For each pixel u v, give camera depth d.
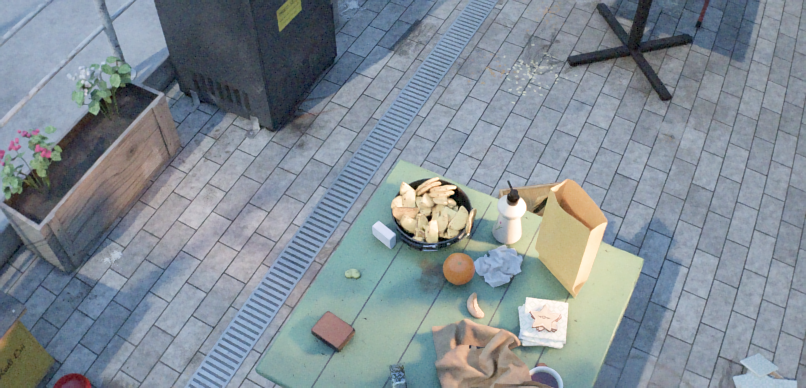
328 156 3.001
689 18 3.577
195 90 3.110
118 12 2.870
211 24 2.714
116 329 2.514
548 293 1.797
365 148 3.024
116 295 2.597
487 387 1.641
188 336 2.508
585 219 1.647
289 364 1.676
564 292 1.798
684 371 2.446
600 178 2.951
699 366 2.457
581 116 3.152
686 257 2.728
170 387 2.391
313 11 2.958
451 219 1.853
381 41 3.418
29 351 2.234
